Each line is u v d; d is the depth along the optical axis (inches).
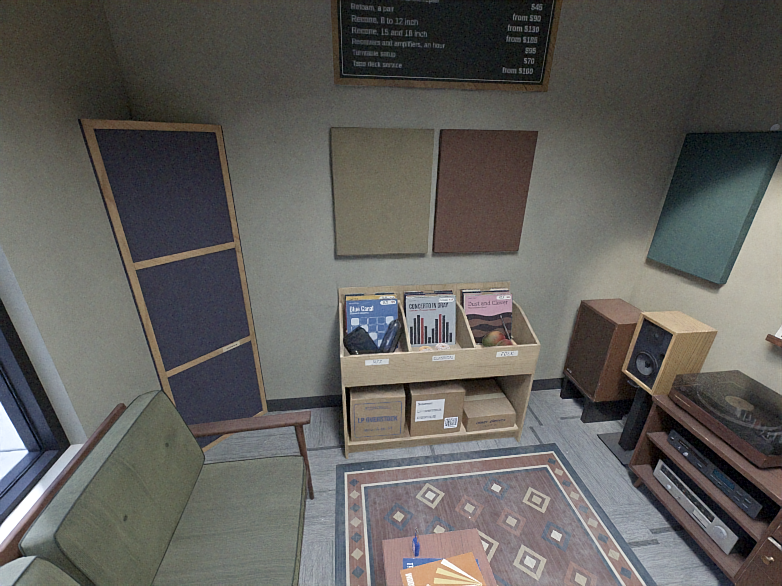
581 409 103.96
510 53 72.84
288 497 59.28
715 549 63.03
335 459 86.48
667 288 90.28
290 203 79.43
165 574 48.25
